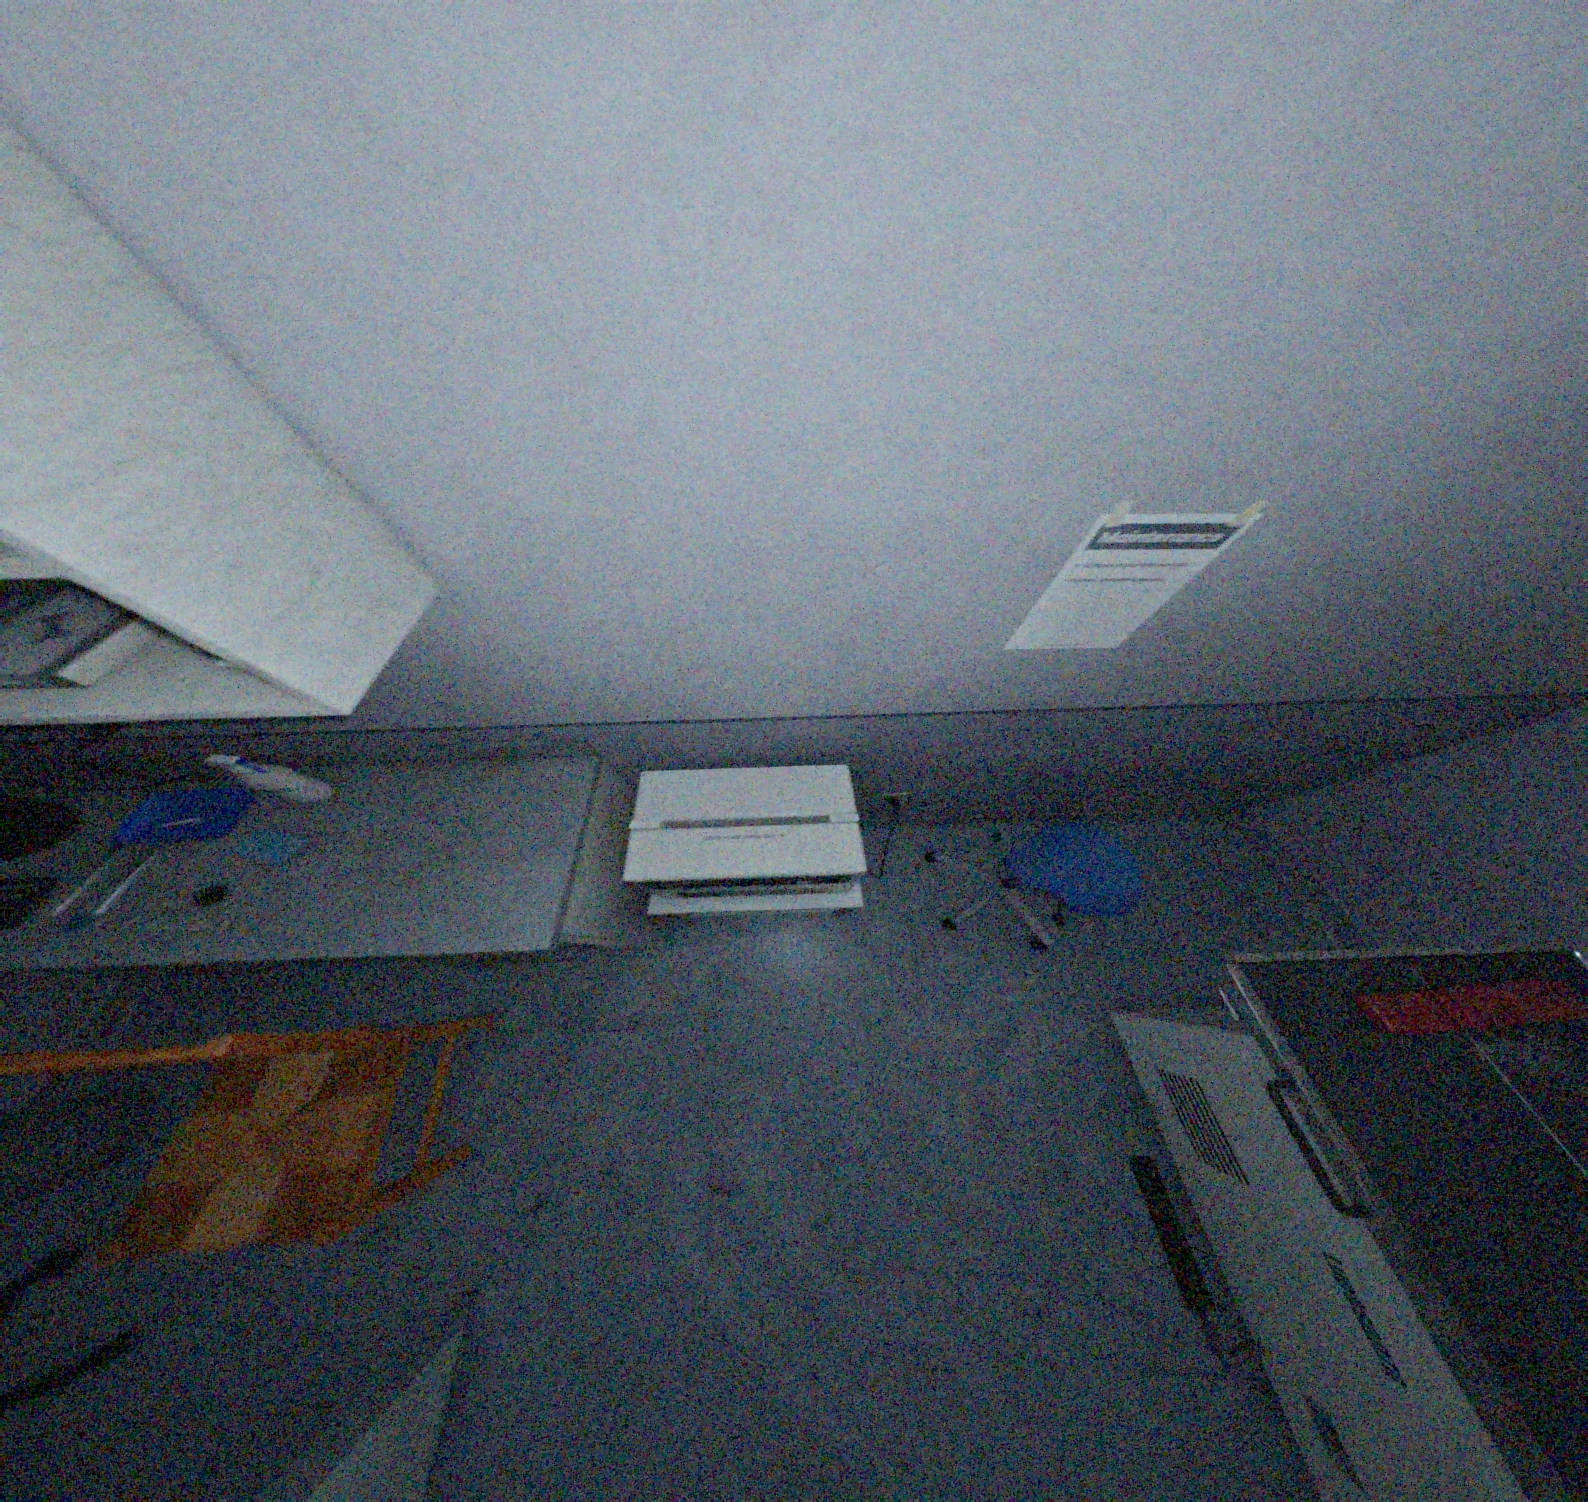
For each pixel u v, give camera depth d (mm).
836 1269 1176
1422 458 530
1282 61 287
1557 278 387
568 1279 1170
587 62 279
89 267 321
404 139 302
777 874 1009
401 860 1004
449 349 406
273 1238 935
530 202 329
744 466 511
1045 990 1571
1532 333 422
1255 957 941
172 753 1105
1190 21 273
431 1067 1453
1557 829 1177
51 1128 1188
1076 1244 1199
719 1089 1411
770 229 345
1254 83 294
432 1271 1181
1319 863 1705
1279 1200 973
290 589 443
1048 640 817
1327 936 1671
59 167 308
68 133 296
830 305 387
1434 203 345
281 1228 942
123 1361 1096
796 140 308
